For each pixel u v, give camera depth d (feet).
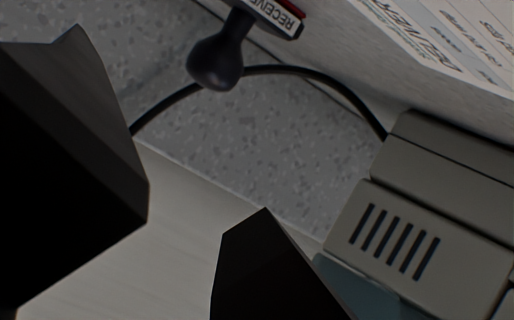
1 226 0.353
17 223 0.353
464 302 1.928
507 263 1.901
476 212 1.987
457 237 1.993
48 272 0.365
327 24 1.830
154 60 2.431
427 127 2.145
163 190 2.746
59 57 0.429
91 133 0.356
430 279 1.996
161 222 2.775
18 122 0.330
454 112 1.980
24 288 0.369
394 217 2.108
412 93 2.035
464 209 2.007
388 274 2.065
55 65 0.403
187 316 2.931
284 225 3.038
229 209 2.898
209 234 2.884
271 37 2.355
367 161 2.944
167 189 2.753
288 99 2.705
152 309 2.850
